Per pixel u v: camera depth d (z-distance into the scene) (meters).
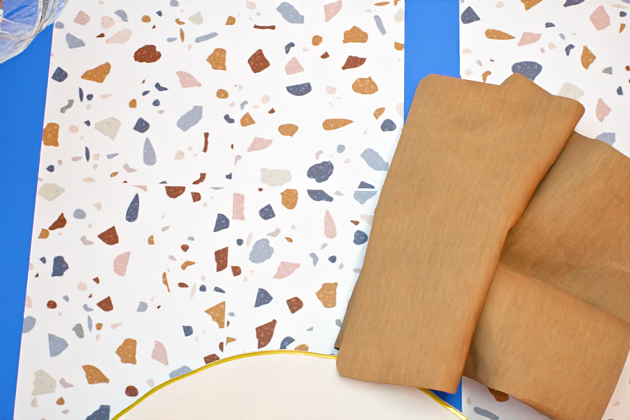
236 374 0.864
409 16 0.966
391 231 0.885
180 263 0.910
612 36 0.960
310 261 0.910
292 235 0.915
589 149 0.889
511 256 0.897
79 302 0.902
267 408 0.862
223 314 0.899
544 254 0.893
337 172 0.929
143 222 0.919
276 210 0.921
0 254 0.912
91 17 0.968
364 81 0.951
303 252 0.912
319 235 0.915
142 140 0.938
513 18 0.965
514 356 0.837
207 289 0.904
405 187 0.897
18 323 0.897
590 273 0.894
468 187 0.884
